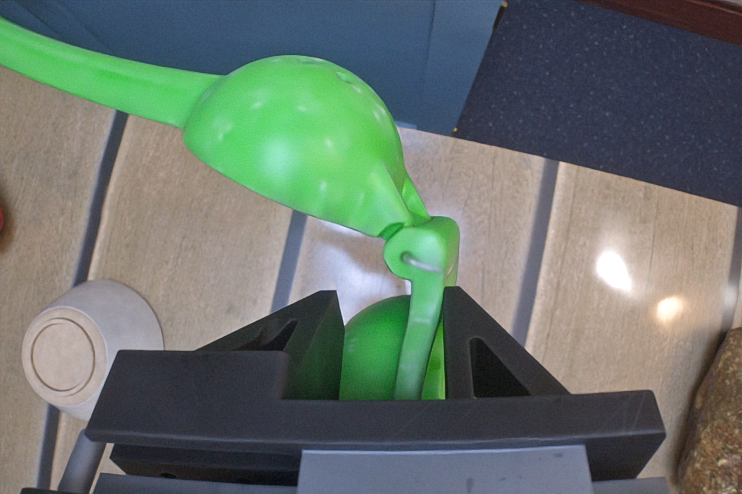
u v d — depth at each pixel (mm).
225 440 73
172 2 619
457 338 114
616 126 1092
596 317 351
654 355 348
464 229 360
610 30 1110
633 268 353
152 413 77
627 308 351
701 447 303
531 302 354
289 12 602
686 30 1102
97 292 344
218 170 118
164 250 367
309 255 363
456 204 362
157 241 368
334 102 120
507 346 110
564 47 1110
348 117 121
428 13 546
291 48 709
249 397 78
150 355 86
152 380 82
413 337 123
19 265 371
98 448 80
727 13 994
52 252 370
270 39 690
